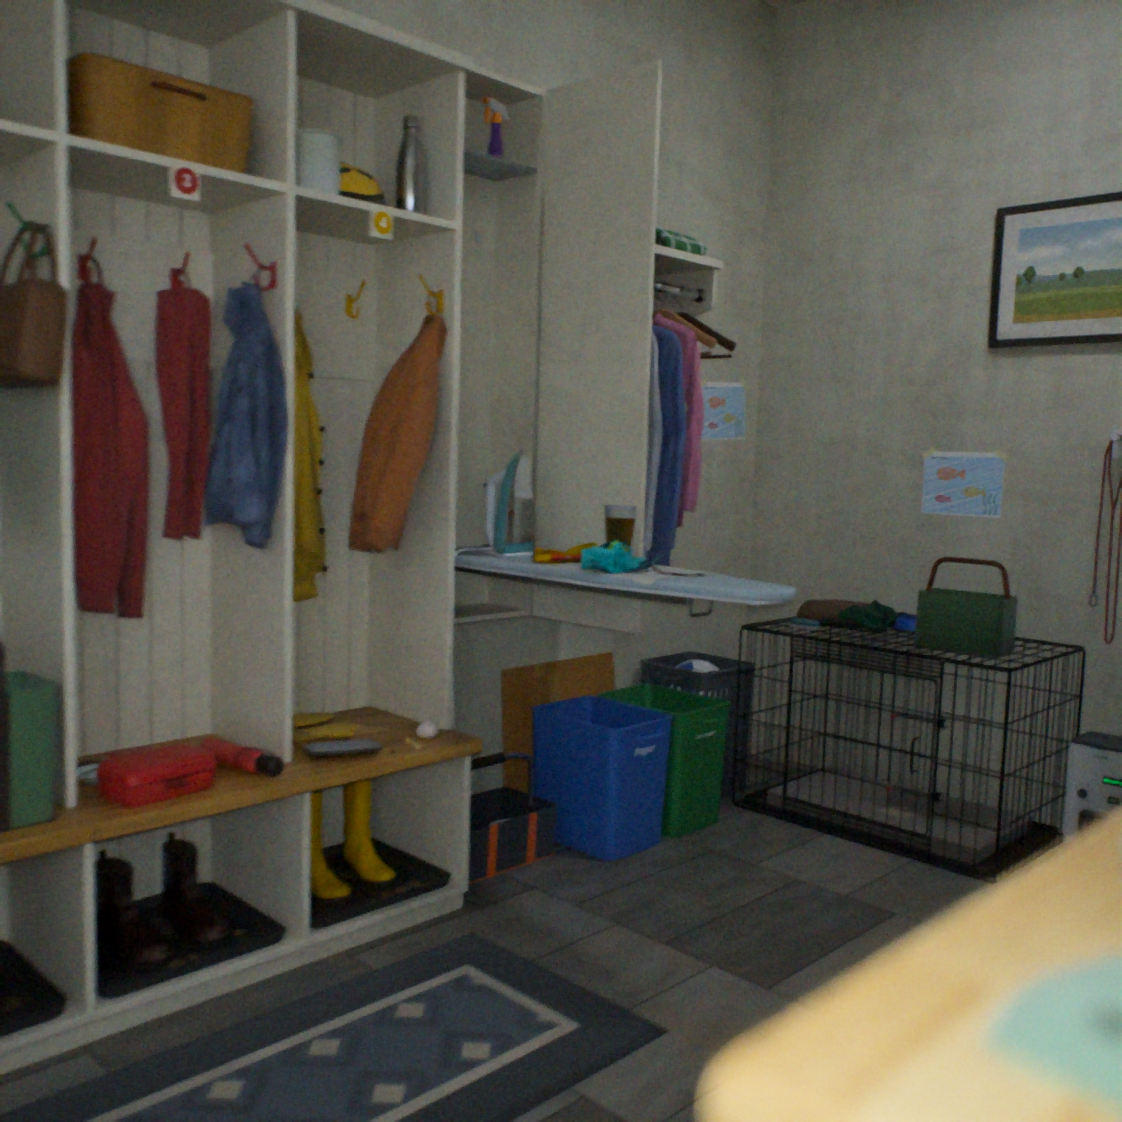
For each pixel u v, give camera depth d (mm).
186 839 2675
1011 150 3526
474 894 2891
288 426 2381
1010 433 3574
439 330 2692
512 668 3431
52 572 2104
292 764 2452
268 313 2406
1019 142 3507
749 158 4082
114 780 2136
